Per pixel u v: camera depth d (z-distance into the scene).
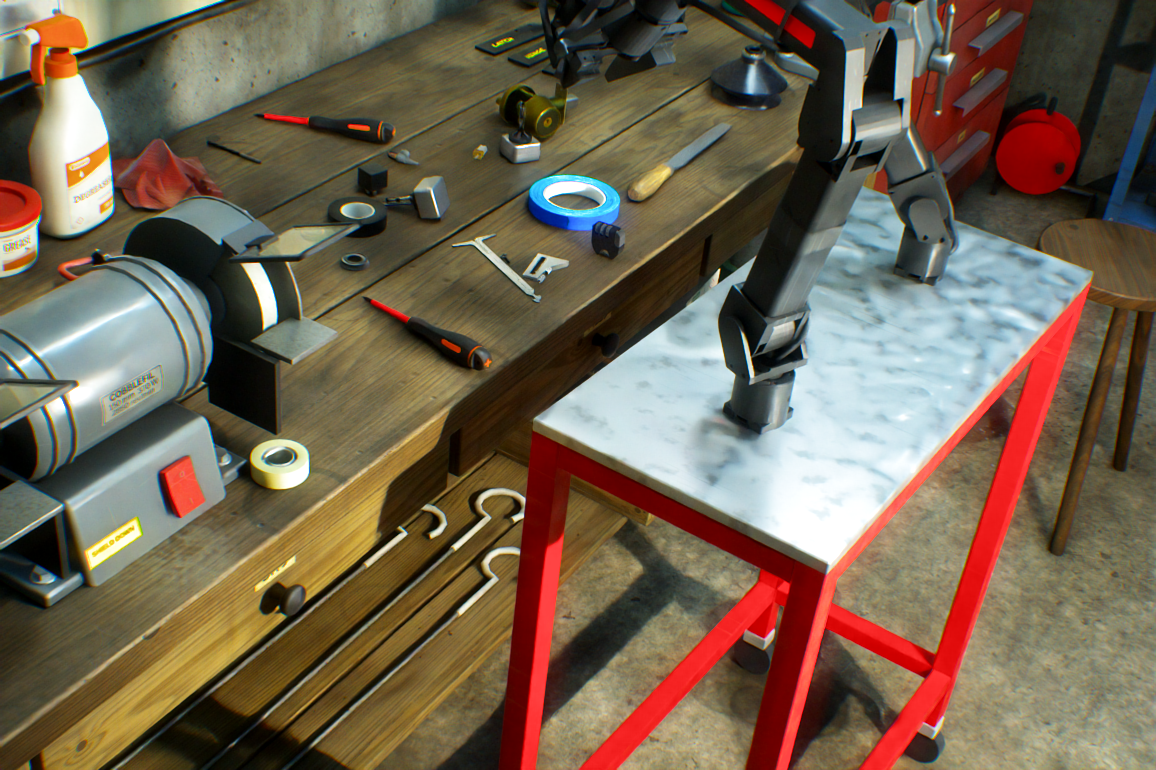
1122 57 4.114
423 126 2.160
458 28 2.472
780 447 1.570
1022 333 1.811
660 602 2.718
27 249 1.726
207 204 1.423
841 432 1.604
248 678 2.200
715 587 2.767
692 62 2.458
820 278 1.869
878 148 1.381
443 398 1.622
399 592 2.381
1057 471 3.177
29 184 1.878
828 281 1.865
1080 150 4.292
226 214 1.413
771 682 1.539
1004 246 1.990
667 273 2.103
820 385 1.673
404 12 2.411
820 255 1.478
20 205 1.728
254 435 1.535
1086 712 2.604
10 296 1.696
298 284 1.780
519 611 1.716
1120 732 2.573
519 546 2.500
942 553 2.915
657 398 1.619
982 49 3.480
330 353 1.669
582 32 1.563
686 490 1.494
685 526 1.513
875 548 2.906
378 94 2.232
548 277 1.852
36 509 1.188
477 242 1.899
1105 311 3.756
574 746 2.420
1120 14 4.066
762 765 1.601
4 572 1.319
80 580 1.328
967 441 3.232
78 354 1.268
